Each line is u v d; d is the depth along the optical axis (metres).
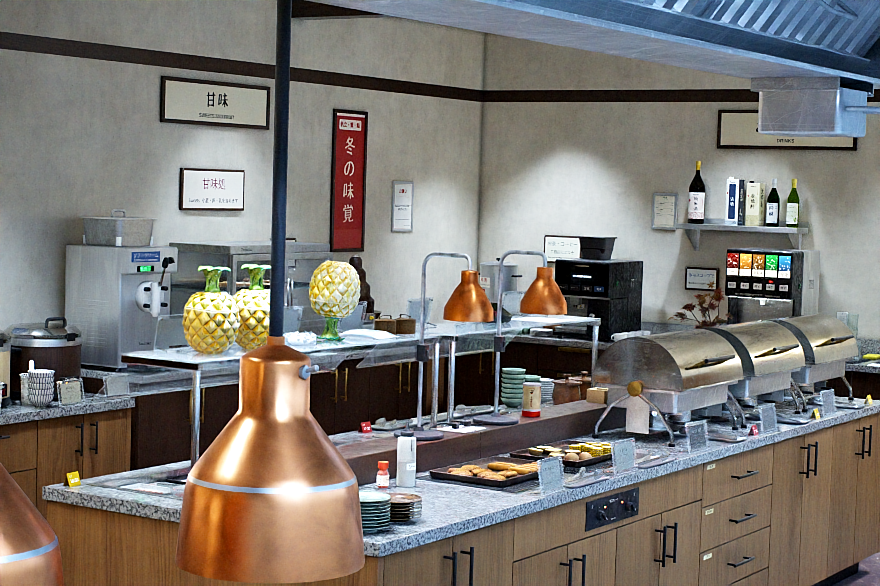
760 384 7.463
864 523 8.229
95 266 8.240
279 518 1.576
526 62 11.516
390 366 9.845
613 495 5.931
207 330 5.320
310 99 10.086
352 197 10.485
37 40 8.242
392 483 5.671
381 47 10.665
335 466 1.626
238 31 9.498
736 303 10.334
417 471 5.889
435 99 11.217
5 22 8.066
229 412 8.649
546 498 5.510
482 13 1.387
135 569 5.228
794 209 10.416
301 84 10.005
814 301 10.303
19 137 8.183
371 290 10.731
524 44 11.520
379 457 5.688
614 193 11.193
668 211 10.980
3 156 8.105
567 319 7.249
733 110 10.702
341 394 9.455
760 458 7.059
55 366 7.833
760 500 7.087
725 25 1.789
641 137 11.073
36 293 8.336
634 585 6.122
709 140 10.817
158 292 8.260
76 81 8.477
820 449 7.654
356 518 1.639
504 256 6.439
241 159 9.585
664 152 10.989
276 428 1.613
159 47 8.967
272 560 1.573
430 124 11.185
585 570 5.697
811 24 1.971
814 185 10.453
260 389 1.621
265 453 1.598
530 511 5.426
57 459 7.647
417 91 11.033
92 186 8.614
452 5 1.333
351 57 10.405
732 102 10.724
